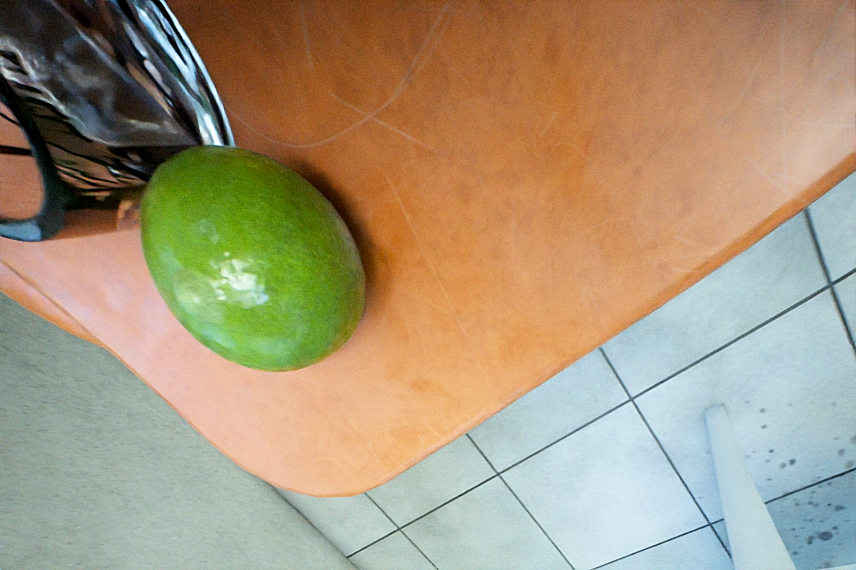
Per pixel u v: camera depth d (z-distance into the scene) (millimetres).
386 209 187
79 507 990
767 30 149
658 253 176
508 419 1052
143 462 1096
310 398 239
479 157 172
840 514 1019
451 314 202
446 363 214
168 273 152
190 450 1178
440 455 1139
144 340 241
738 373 907
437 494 1204
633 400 973
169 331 236
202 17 175
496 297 195
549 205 175
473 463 1132
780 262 807
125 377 1135
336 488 267
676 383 939
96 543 987
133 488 1065
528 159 170
